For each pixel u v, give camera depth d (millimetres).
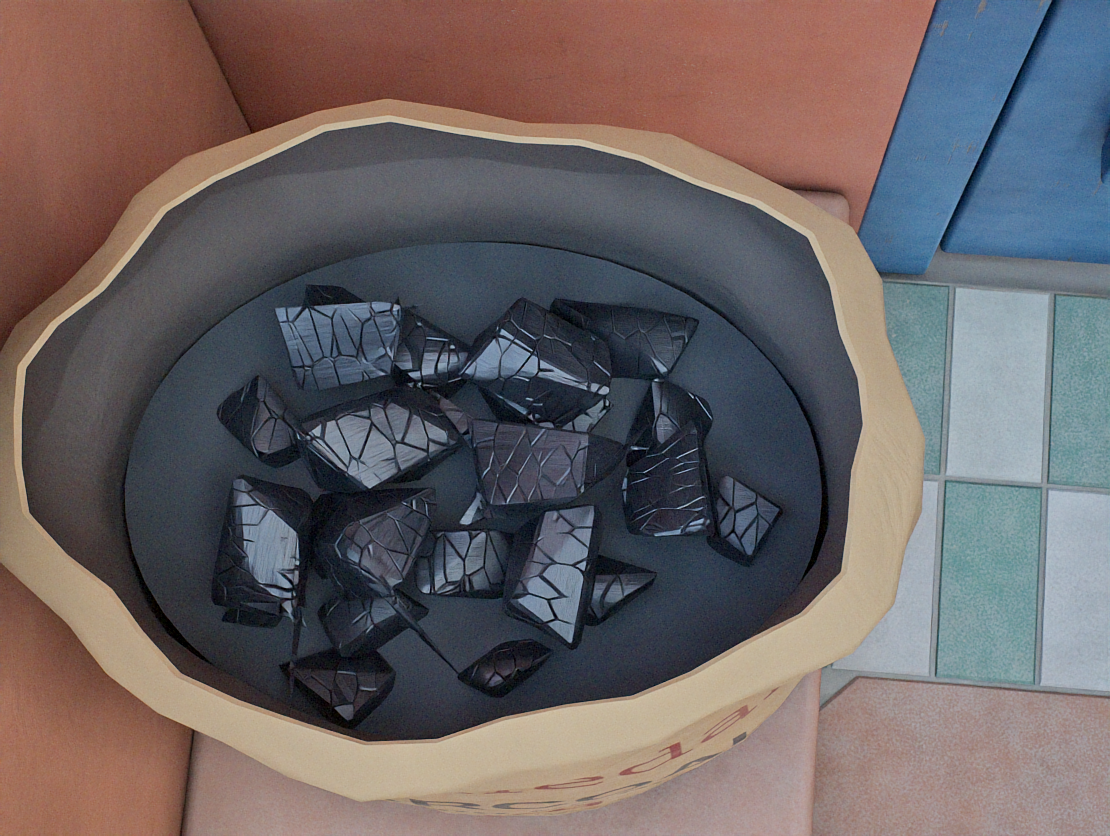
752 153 1041
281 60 977
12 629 724
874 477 638
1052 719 1161
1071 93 966
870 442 637
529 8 896
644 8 886
